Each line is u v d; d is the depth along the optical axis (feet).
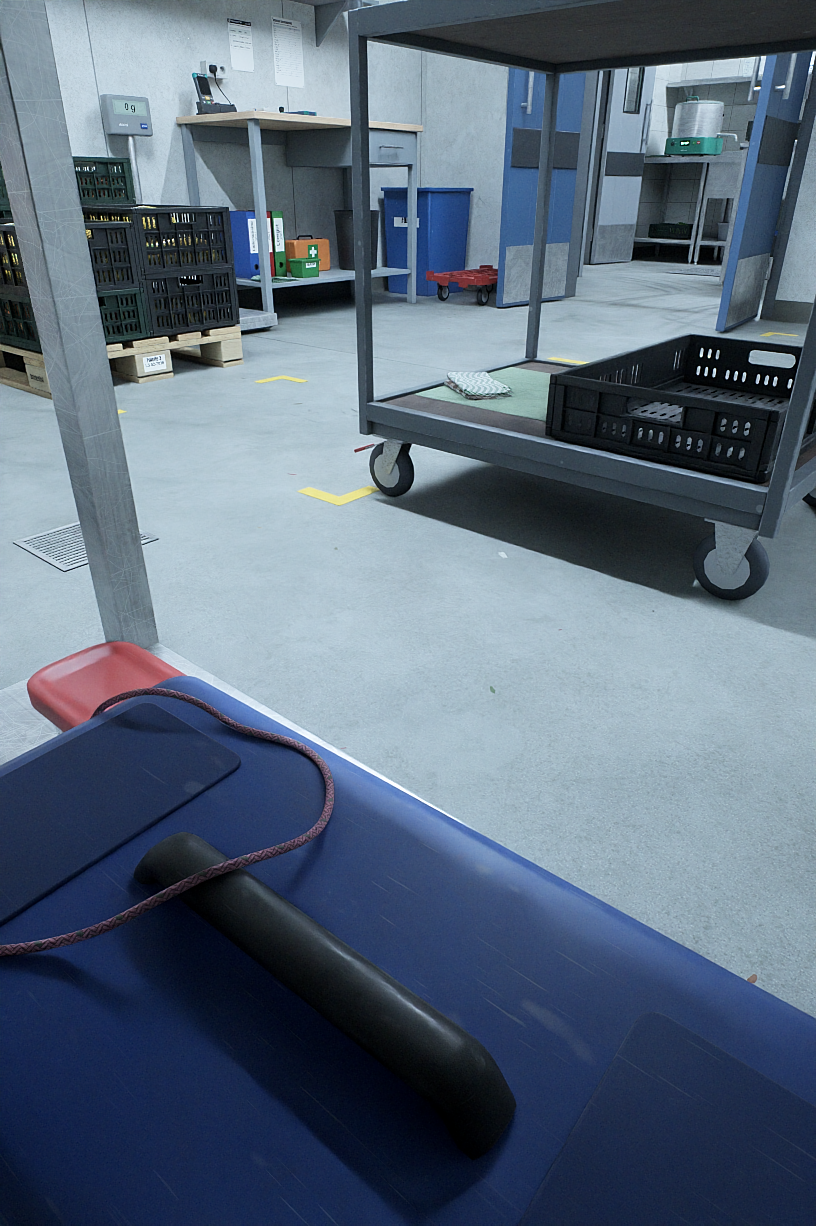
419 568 4.707
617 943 0.922
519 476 6.215
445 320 13.492
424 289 16.407
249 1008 0.847
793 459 3.708
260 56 13.292
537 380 6.145
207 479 6.118
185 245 8.986
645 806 2.903
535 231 6.364
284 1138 0.731
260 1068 0.789
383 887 0.994
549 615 4.196
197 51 12.446
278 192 14.421
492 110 15.596
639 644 3.934
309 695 3.526
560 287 15.760
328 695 3.527
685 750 3.193
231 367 9.908
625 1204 0.679
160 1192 0.692
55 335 2.101
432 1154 0.720
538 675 3.679
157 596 4.370
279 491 5.885
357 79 4.492
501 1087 0.745
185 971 0.886
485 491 5.905
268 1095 0.766
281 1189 0.694
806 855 2.693
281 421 7.640
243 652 3.849
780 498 3.809
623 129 21.987
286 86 13.850
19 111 1.847
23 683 2.440
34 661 3.768
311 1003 0.808
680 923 2.441
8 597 4.352
